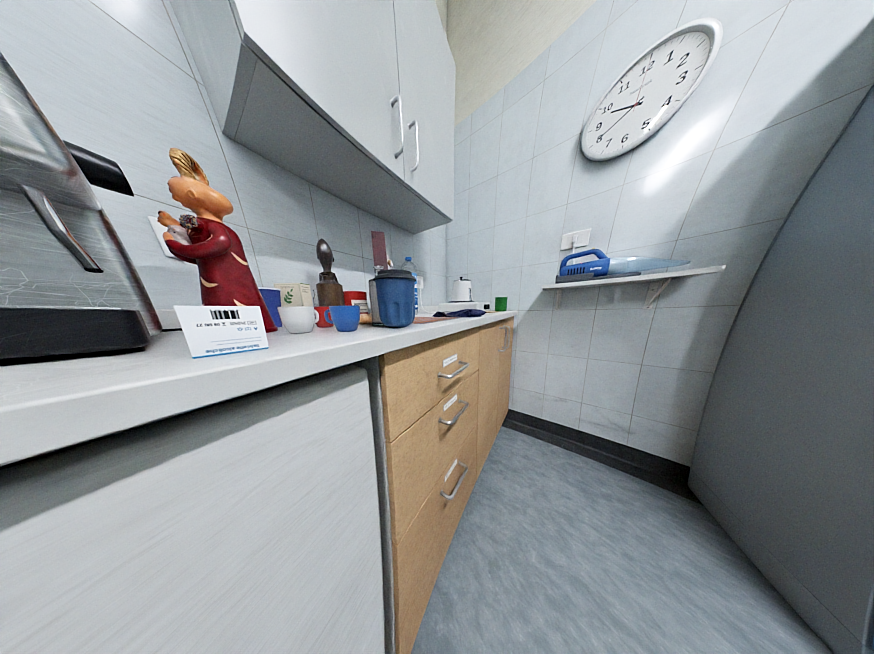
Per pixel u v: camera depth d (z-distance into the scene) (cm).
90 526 14.8
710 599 68.3
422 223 102.7
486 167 125.3
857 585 59.4
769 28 77.5
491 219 128.4
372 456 33.5
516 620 59.7
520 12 108.6
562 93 101.7
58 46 43.1
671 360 94.2
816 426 62.5
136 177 46.4
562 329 115.5
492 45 116.3
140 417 13.5
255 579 22.1
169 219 32.2
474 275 142.2
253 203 59.0
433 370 46.5
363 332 35.0
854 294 60.3
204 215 32.7
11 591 13.9
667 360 94.9
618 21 91.9
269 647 24.5
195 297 51.9
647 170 89.8
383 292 37.3
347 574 31.9
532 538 75.9
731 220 81.8
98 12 45.7
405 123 67.6
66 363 19.1
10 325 18.5
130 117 46.4
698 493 94.9
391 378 34.4
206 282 32.6
